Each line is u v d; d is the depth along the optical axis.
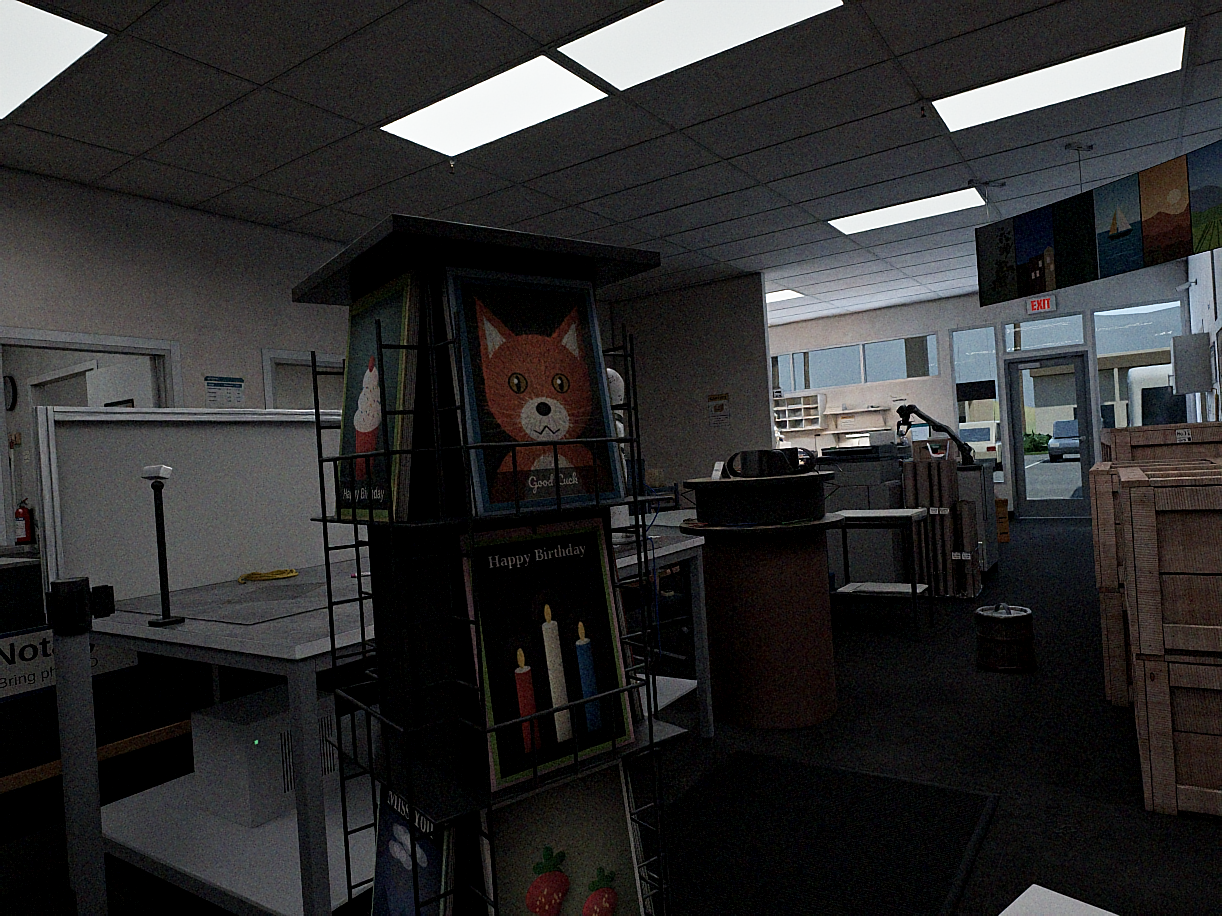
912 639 4.444
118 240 4.838
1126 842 2.141
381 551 0.645
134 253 4.912
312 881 1.591
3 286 4.332
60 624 1.573
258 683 2.956
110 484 2.392
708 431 8.678
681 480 8.897
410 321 0.546
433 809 0.513
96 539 2.351
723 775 2.744
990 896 1.934
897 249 7.664
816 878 2.054
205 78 3.563
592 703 0.593
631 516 4.705
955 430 10.586
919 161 5.256
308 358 5.896
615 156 4.813
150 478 1.935
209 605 2.160
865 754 2.861
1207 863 2.015
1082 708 3.179
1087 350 9.679
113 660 2.517
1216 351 6.425
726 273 8.209
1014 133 4.873
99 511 2.362
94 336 4.691
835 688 3.652
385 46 3.397
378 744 0.643
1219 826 2.192
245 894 1.740
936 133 4.789
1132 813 2.298
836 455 5.862
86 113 3.817
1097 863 2.048
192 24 3.139
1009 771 2.637
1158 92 4.408
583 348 0.605
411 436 0.543
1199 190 4.463
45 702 2.362
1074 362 9.795
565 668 0.584
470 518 0.515
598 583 0.615
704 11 3.285
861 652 4.242
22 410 6.705
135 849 2.006
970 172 5.537
